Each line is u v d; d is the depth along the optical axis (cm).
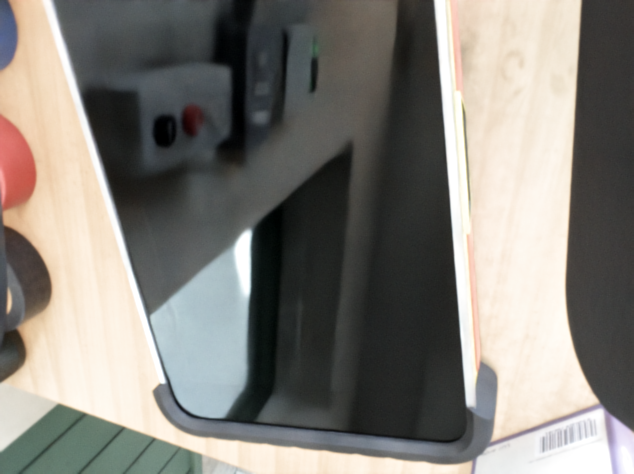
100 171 20.8
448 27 15.4
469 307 19.4
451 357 19.2
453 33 16.7
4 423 45.4
